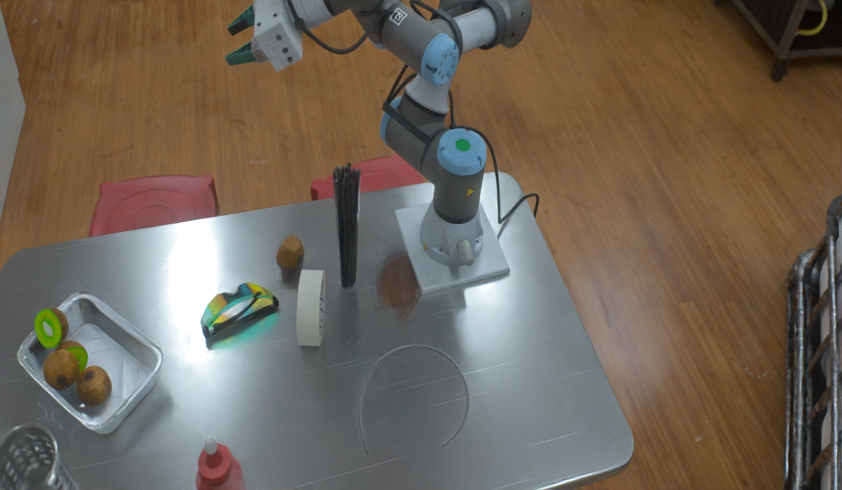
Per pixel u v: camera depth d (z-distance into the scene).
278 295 1.260
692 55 3.254
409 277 1.313
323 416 1.124
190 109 2.687
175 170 2.483
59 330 1.089
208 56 2.897
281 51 0.993
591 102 2.962
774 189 2.736
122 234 1.311
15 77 2.504
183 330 1.197
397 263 1.331
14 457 1.027
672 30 3.369
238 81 2.817
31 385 1.104
